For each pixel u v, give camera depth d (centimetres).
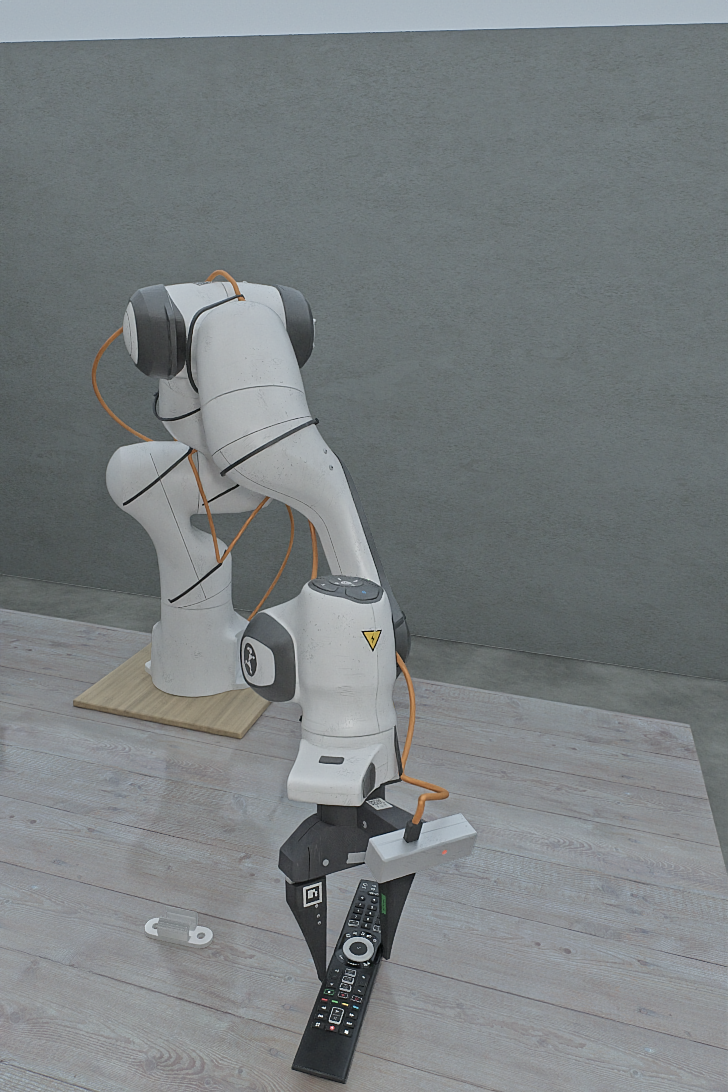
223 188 312.8
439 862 63.1
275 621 74.4
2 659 134.7
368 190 299.5
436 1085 64.6
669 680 314.4
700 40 260.8
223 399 77.7
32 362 355.1
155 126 312.8
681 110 267.5
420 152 291.3
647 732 122.1
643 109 270.1
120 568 373.4
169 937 77.2
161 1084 63.5
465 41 277.9
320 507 83.3
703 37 260.4
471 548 327.9
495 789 105.3
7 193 336.0
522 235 290.4
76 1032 67.5
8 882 84.2
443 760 111.5
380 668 68.7
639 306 287.2
